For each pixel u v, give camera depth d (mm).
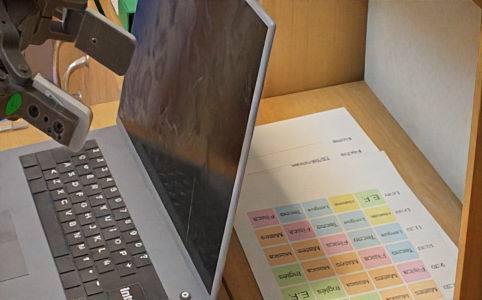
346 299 1008
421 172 1187
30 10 629
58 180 1130
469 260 854
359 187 1159
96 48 668
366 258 1059
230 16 952
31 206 1093
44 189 1116
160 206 1085
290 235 1088
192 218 1008
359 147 1226
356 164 1196
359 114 1287
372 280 1031
